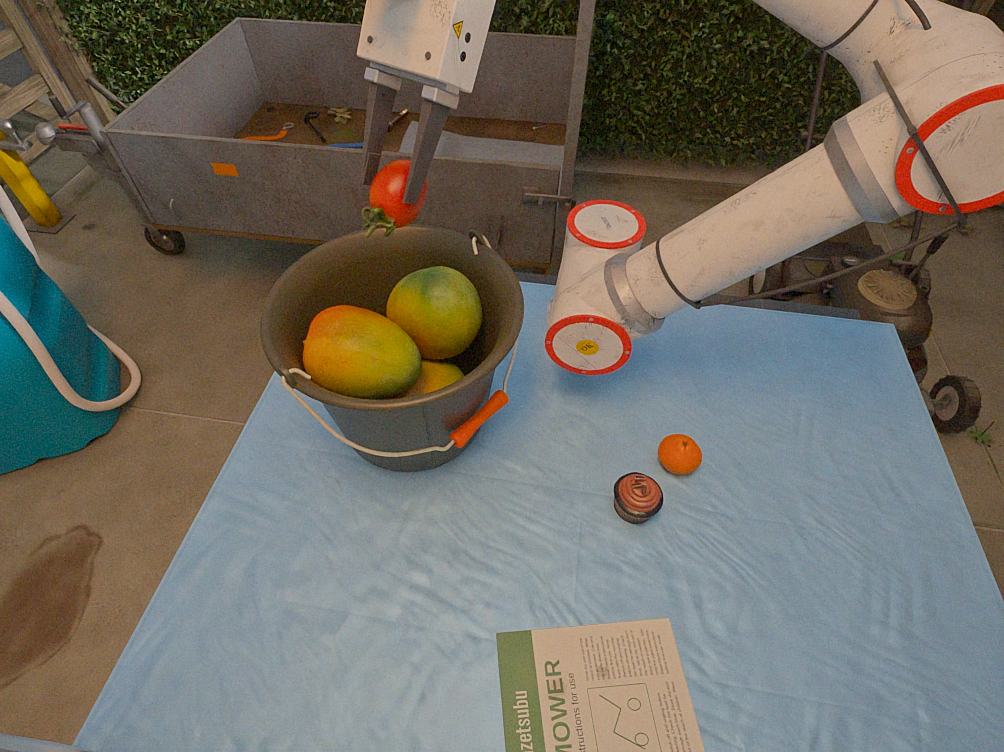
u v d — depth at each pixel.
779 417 0.858
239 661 0.646
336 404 0.591
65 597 1.402
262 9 2.350
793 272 1.909
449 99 0.508
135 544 1.490
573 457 0.816
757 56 2.185
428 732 0.601
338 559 0.722
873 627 0.665
